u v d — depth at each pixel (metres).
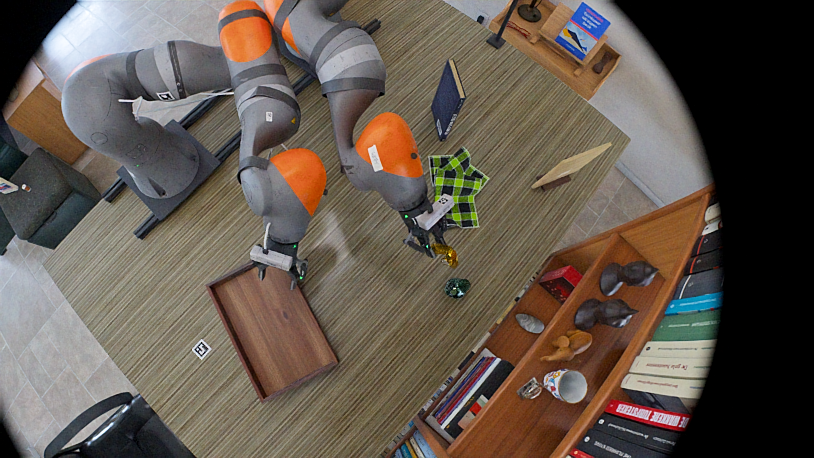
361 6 1.266
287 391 0.985
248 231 1.084
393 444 1.186
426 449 0.911
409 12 1.256
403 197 0.702
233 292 1.027
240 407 0.977
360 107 0.664
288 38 0.641
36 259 1.959
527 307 1.156
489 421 0.784
